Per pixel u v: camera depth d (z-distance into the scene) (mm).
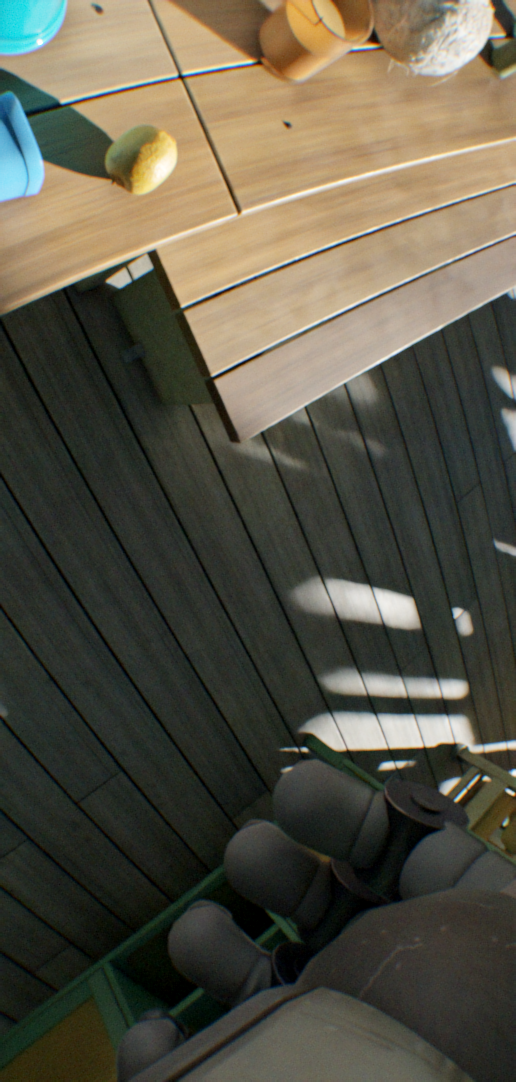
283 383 852
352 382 1495
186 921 87
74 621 1218
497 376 1826
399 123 525
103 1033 1072
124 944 1257
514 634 2200
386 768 1921
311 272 838
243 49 420
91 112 372
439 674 1967
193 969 82
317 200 816
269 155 458
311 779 83
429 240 955
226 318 780
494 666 2165
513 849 1597
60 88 356
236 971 81
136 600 1288
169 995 1353
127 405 1186
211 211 443
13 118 295
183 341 978
